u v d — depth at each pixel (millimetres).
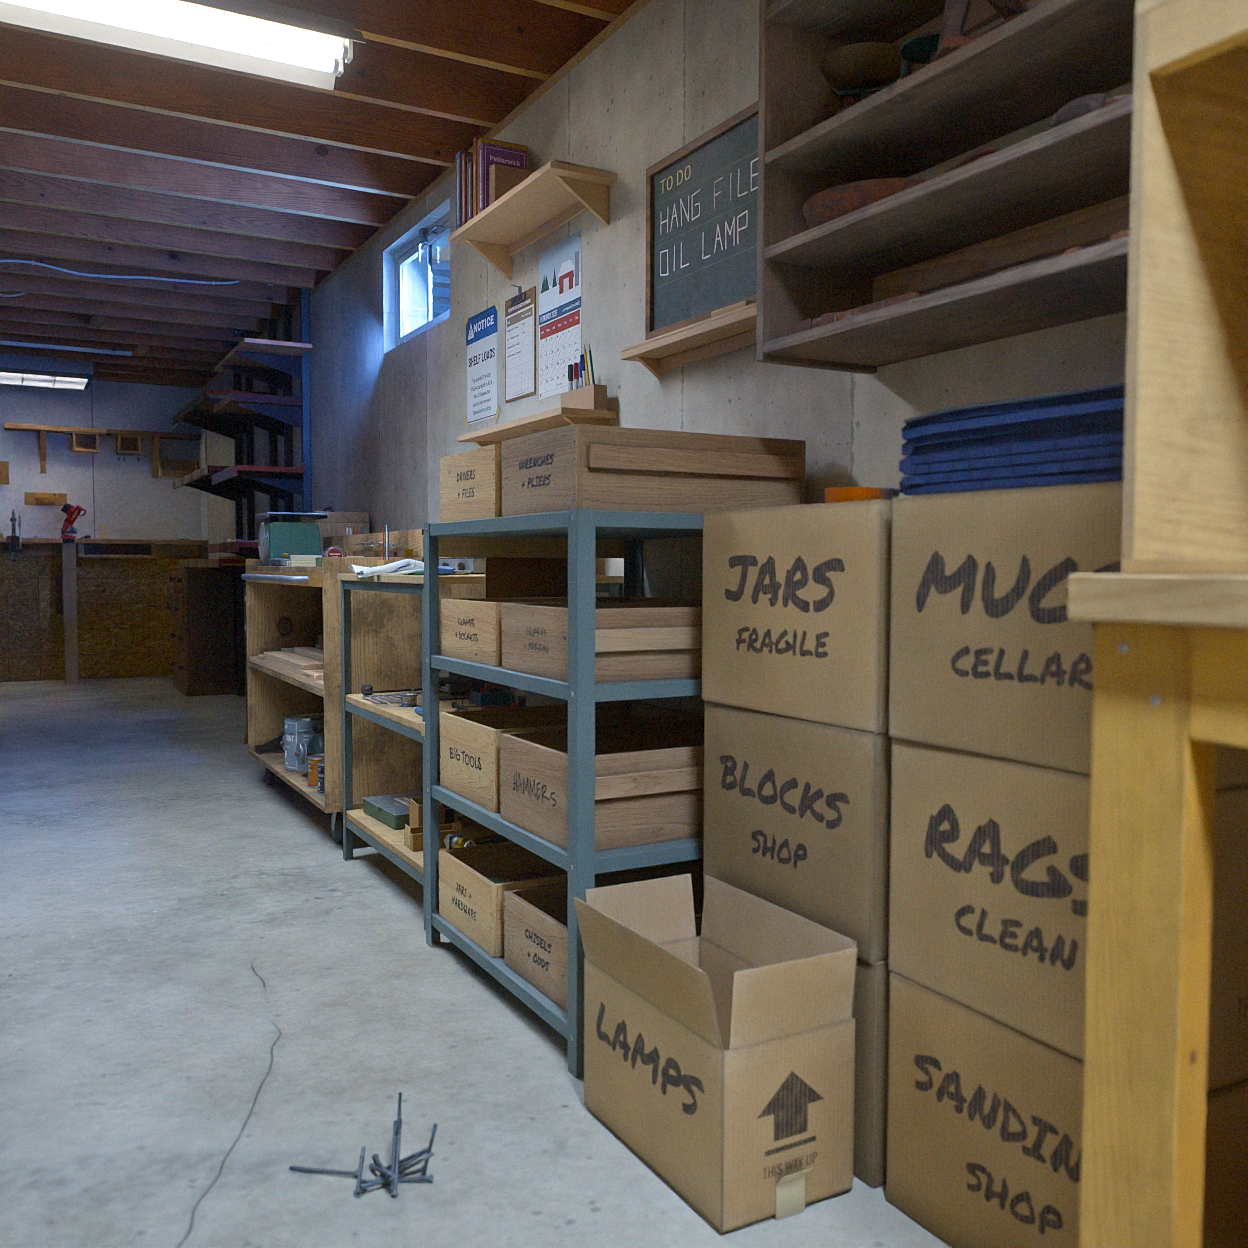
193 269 5443
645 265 2783
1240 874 1202
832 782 1644
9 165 3997
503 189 3206
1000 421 1356
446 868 2536
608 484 1965
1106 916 934
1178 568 892
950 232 1762
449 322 4001
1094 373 1649
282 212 4850
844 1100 1567
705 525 1919
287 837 3644
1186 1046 883
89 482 8633
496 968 2254
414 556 3600
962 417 1414
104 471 8680
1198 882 881
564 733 2296
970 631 1399
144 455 8812
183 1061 1999
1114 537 1218
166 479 8898
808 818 1696
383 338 4691
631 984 1671
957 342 1825
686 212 2601
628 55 2835
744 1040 1476
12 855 3407
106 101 3429
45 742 5568
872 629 1564
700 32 2545
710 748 1933
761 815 1805
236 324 6707
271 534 4286
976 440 1407
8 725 6149
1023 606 1328
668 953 1536
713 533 1898
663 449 1999
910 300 1613
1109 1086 935
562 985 2033
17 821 3857
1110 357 1625
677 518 1986
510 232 3356
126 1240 1469
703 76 2538
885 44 1818
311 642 4610
